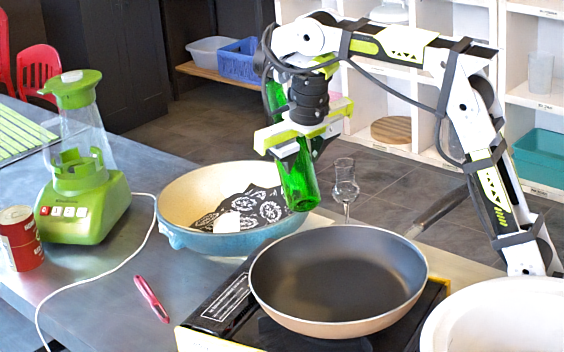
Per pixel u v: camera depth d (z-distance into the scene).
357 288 1.165
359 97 3.833
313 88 1.168
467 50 1.060
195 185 1.610
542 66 3.324
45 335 2.287
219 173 1.631
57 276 1.470
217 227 1.507
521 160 3.244
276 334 1.133
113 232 1.610
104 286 1.429
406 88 3.906
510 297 0.970
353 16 3.639
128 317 1.336
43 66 3.203
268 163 1.614
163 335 1.284
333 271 1.211
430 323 0.918
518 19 3.095
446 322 0.931
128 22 3.981
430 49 1.033
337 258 1.242
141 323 1.318
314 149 1.296
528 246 1.084
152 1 4.061
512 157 3.276
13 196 1.801
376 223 3.144
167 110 4.408
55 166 1.583
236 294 1.207
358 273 1.201
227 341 1.118
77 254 1.540
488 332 0.988
